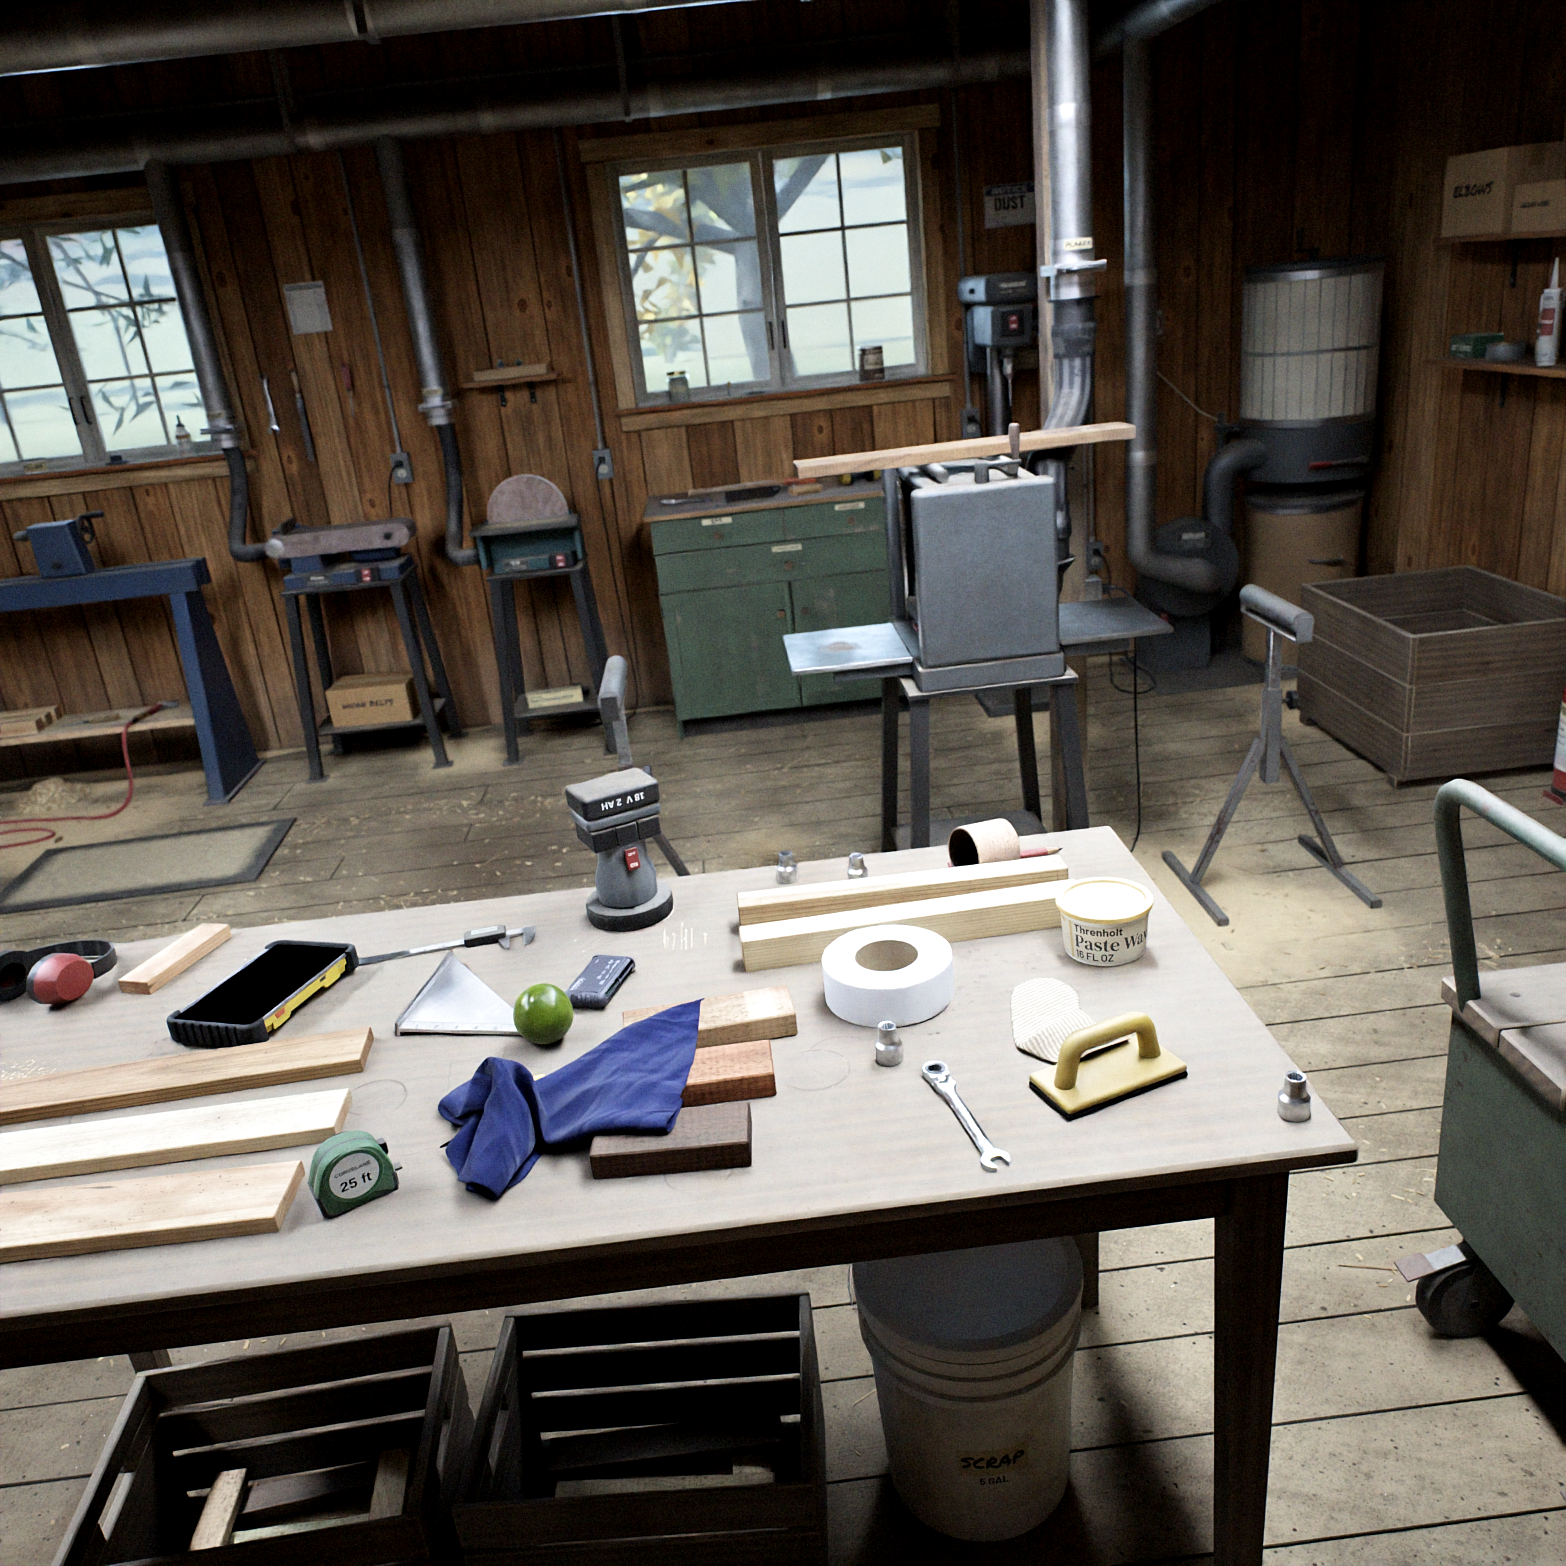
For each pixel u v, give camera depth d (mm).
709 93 4675
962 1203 1237
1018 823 3659
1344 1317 2125
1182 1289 2217
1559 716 3975
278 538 4956
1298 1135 1265
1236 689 5106
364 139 4672
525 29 4741
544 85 4809
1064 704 3070
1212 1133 1280
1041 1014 1503
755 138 4900
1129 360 4569
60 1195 1343
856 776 4638
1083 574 3592
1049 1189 1238
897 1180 1262
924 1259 1825
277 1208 1287
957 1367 1682
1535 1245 1793
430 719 5130
